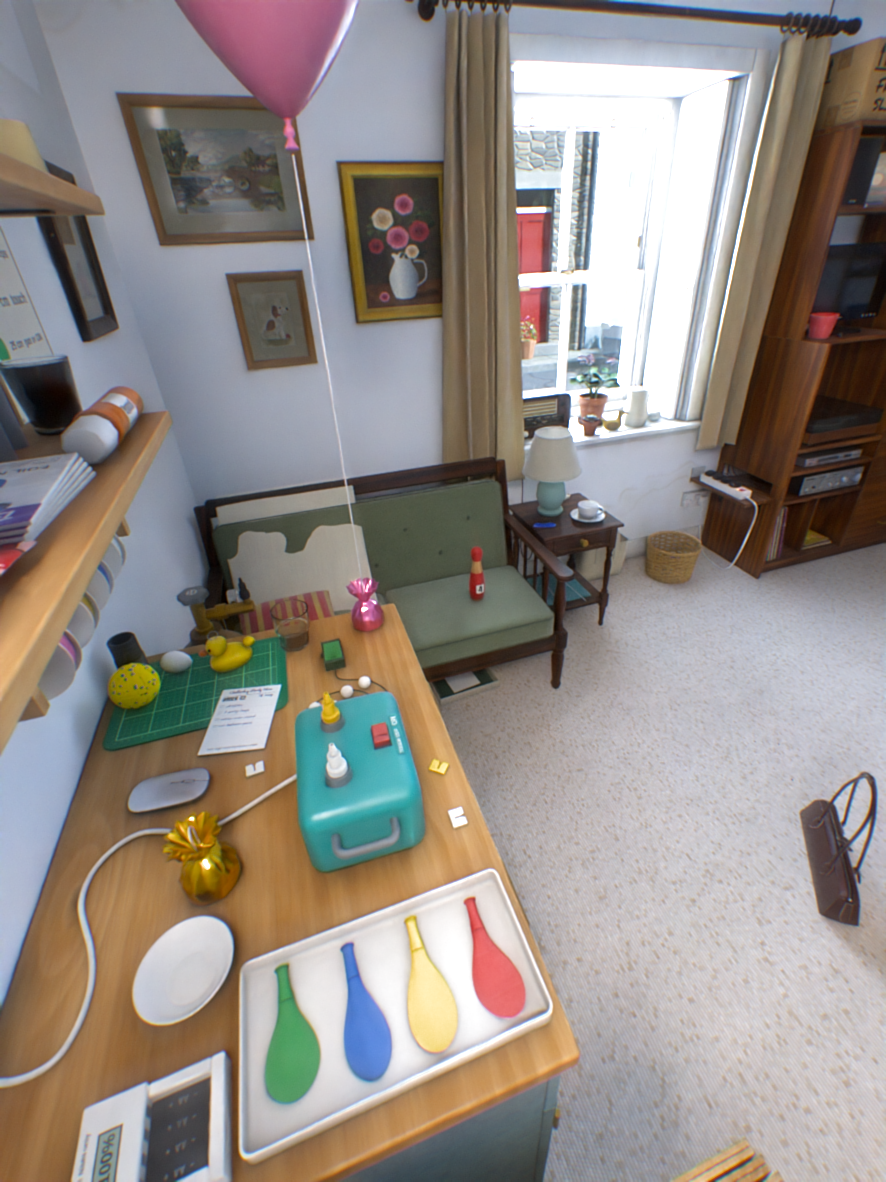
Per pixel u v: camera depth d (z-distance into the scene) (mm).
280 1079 498
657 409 2720
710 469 2957
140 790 772
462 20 1581
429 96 1764
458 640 1864
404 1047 519
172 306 1821
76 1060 524
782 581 2795
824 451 2633
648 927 1403
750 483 2827
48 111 1342
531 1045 519
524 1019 534
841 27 1938
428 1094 492
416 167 1821
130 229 1689
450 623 1924
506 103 1758
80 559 425
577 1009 1258
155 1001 548
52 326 1084
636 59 1882
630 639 2436
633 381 2932
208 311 1860
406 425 2285
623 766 1842
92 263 1374
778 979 1293
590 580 2871
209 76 1578
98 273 1398
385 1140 467
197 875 626
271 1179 450
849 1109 1095
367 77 1691
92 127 1552
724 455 2864
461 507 2215
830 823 1516
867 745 1874
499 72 1668
